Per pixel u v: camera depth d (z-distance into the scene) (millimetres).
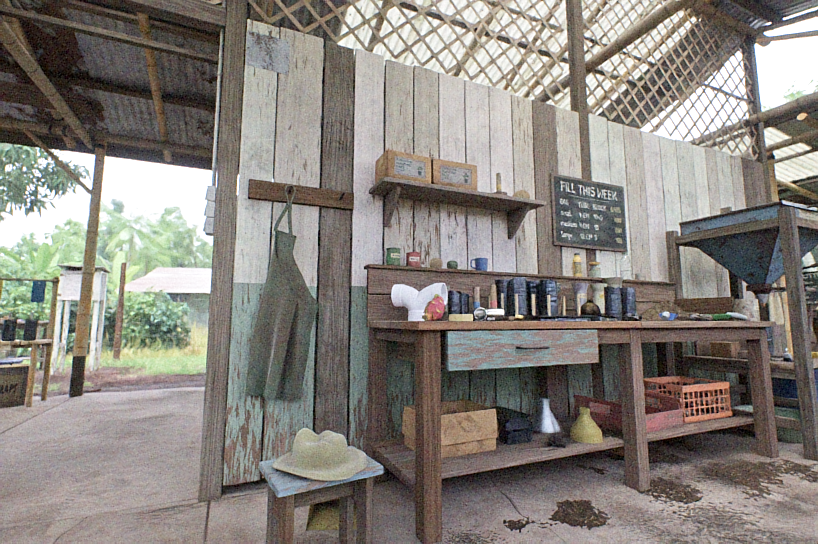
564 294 2376
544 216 2564
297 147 1965
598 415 2090
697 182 3271
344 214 2026
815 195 5862
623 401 1839
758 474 1937
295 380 1786
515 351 1524
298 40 2025
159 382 4756
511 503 1642
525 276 2267
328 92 2060
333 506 1602
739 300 2296
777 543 1342
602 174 2824
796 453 2250
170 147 4421
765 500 1662
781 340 3532
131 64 3716
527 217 2507
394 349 2058
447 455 1620
